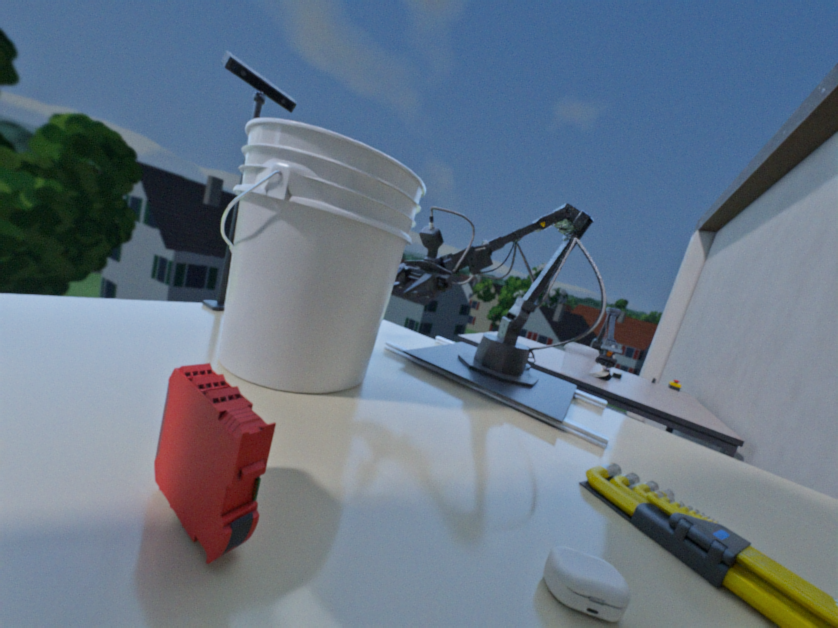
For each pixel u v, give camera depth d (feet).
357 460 1.151
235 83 29.266
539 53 34.803
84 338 1.500
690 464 1.991
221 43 27.393
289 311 1.429
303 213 1.353
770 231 7.171
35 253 23.964
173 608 0.584
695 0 30.146
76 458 0.843
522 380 2.483
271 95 2.451
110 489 0.782
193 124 28.698
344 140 1.298
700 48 31.970
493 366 2.553
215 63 27.849
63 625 0.523
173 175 28.986
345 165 1.320
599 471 1.422
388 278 1.693
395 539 0.862
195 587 0.626
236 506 0.663
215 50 27.421
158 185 28.492
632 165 38.833
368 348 1.762
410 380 2.136
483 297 45.722
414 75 34.851
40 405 0.998
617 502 1.277
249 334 1.469
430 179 40.664
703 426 5.157
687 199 38.067
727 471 2.044
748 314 6.790
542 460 1.525
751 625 0.895
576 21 32.757
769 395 4.991
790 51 29.824
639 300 42.221
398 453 1.263
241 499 0.669
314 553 0.761
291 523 0.825
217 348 1.801
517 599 0.784
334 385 1.619
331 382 1.600
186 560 0.670
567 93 36.651
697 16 30.742
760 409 5.101
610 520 1.202
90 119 24.428
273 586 0.666
